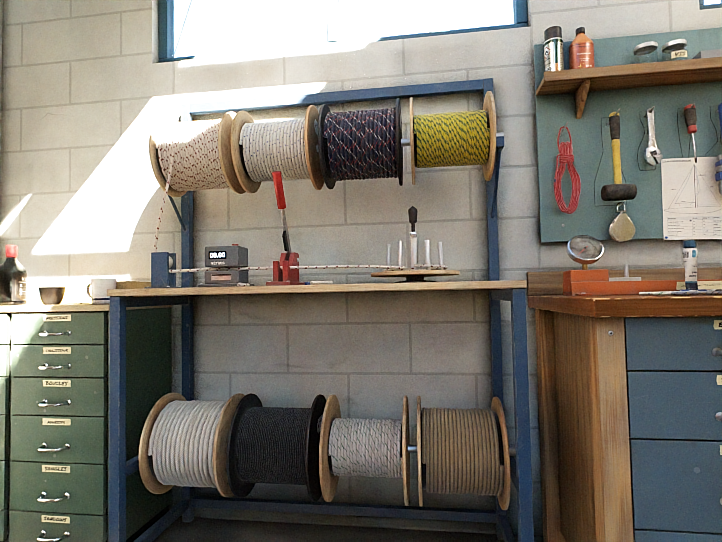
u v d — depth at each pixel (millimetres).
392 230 1850
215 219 1962
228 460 1482
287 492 1871
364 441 1514
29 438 1609
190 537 1767
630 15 1751
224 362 1931
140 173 2021
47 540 1535
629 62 1713
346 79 1902
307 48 1932
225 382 1927
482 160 1583
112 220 2031
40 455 1600
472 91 1801
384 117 1552
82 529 1566
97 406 1576
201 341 1949
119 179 2034
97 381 1580
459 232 1812
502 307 1777
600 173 1712
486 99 1581
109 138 2049
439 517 1742
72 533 1571
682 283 1468
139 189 2018
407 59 1868
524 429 1285
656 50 1700
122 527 1466
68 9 2104
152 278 1571
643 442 1087
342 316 1866
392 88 1832
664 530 1081
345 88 1901
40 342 1617
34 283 2075
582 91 1658
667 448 1079
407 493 1460
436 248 1822
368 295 1854
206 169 1647
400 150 1584
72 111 2081
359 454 1507
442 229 1822
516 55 1806
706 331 1077
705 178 1659
